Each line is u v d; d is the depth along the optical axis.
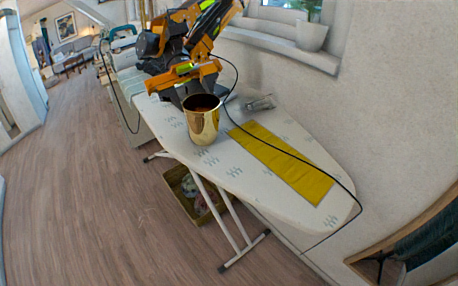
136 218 1.123
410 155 0.308
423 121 0.253
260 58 0.595
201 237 1.069
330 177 0.349
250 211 1.218
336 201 0.308
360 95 0.379
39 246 0.742
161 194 1.287
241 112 0.512
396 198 0.372
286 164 0.376
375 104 0.353
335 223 0.274
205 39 0.434
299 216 0.289
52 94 2.737
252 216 1.190
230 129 0.456
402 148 0.325
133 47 0.829
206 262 0.948
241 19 0.660
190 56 0.392
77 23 3.640
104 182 1.313
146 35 0.314
